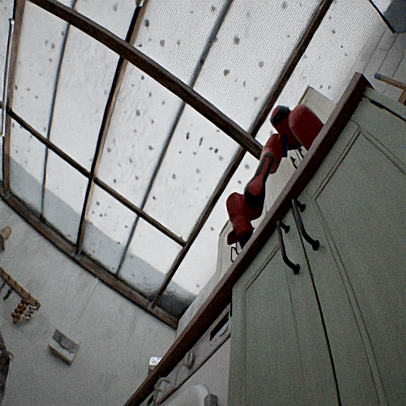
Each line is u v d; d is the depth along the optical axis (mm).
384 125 372
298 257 493
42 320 2396
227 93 1975
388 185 329
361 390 231
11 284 2353
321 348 330
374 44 1418
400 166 309
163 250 2900
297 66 1768
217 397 563
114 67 2024
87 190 2550
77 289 2916
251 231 1091
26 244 2814
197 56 1880
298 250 504
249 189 1038
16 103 2338
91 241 3080
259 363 466
